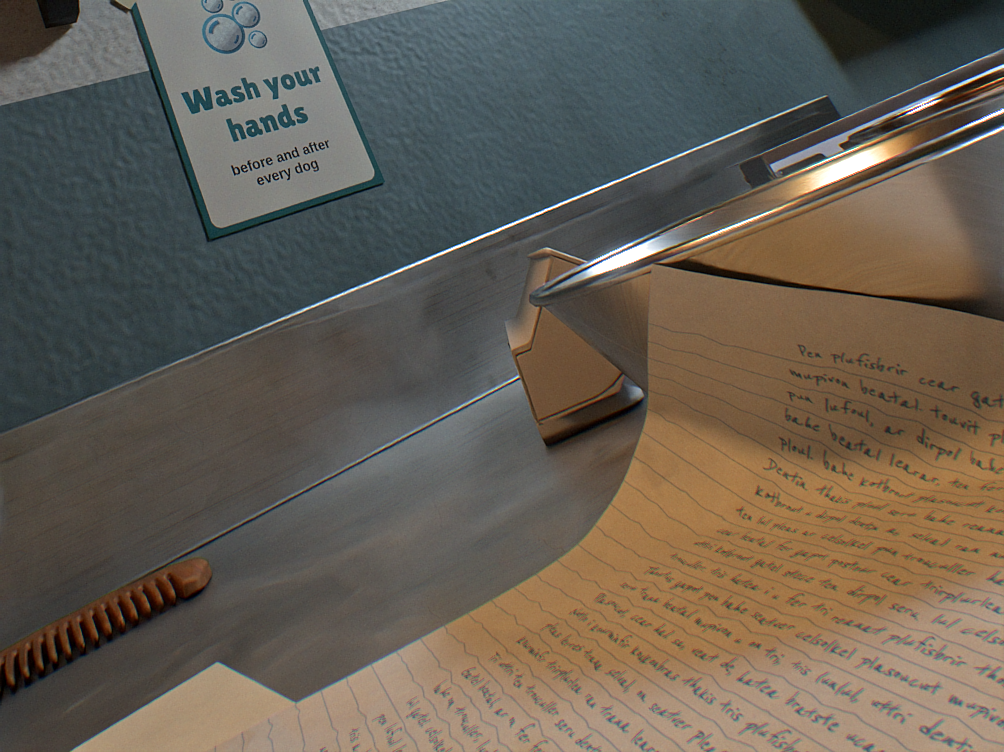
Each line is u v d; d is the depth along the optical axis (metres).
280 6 0.722
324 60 0.711
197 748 0.214
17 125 0.598
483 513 0.314
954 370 0.191
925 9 1.053
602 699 0.157
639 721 0.145
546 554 0.245
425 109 0.725
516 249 0.667
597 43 0.832
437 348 0.606
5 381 0.521
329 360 0.576
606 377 0.374
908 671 0.129
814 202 0.192
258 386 0.552
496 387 0.608
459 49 0.769
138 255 0.585
